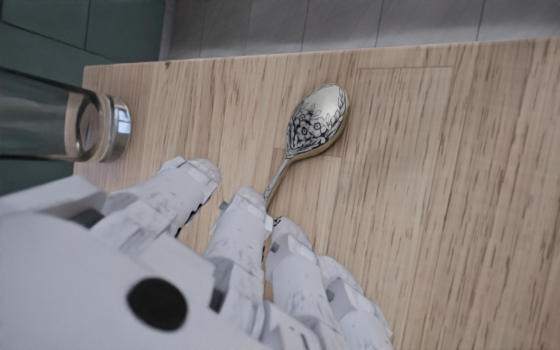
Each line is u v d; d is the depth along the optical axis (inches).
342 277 3.72
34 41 43.60
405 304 5.15
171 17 64.10
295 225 4.27
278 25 49.69
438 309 4.88
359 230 5.61
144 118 9.37
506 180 4.43
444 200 4.86
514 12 32.80
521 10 32.48
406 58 5.23
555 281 4.12
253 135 7.02
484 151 4.59
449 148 4.84
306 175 6.24
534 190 4.26
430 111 5.00
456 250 4.76
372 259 5.47
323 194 6.02
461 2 35.54
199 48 59.92
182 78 8.44
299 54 6.41
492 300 4.49
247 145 7.11
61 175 49.40
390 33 39.90
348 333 2.78
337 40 43.98
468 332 4.65
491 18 33.92
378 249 5.41
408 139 5.18
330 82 5.99
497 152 4.50
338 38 43.90
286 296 2.52
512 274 4.37
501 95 4.49
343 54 5.86
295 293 2.50
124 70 10.05
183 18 62.77
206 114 7.88
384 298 5.34
